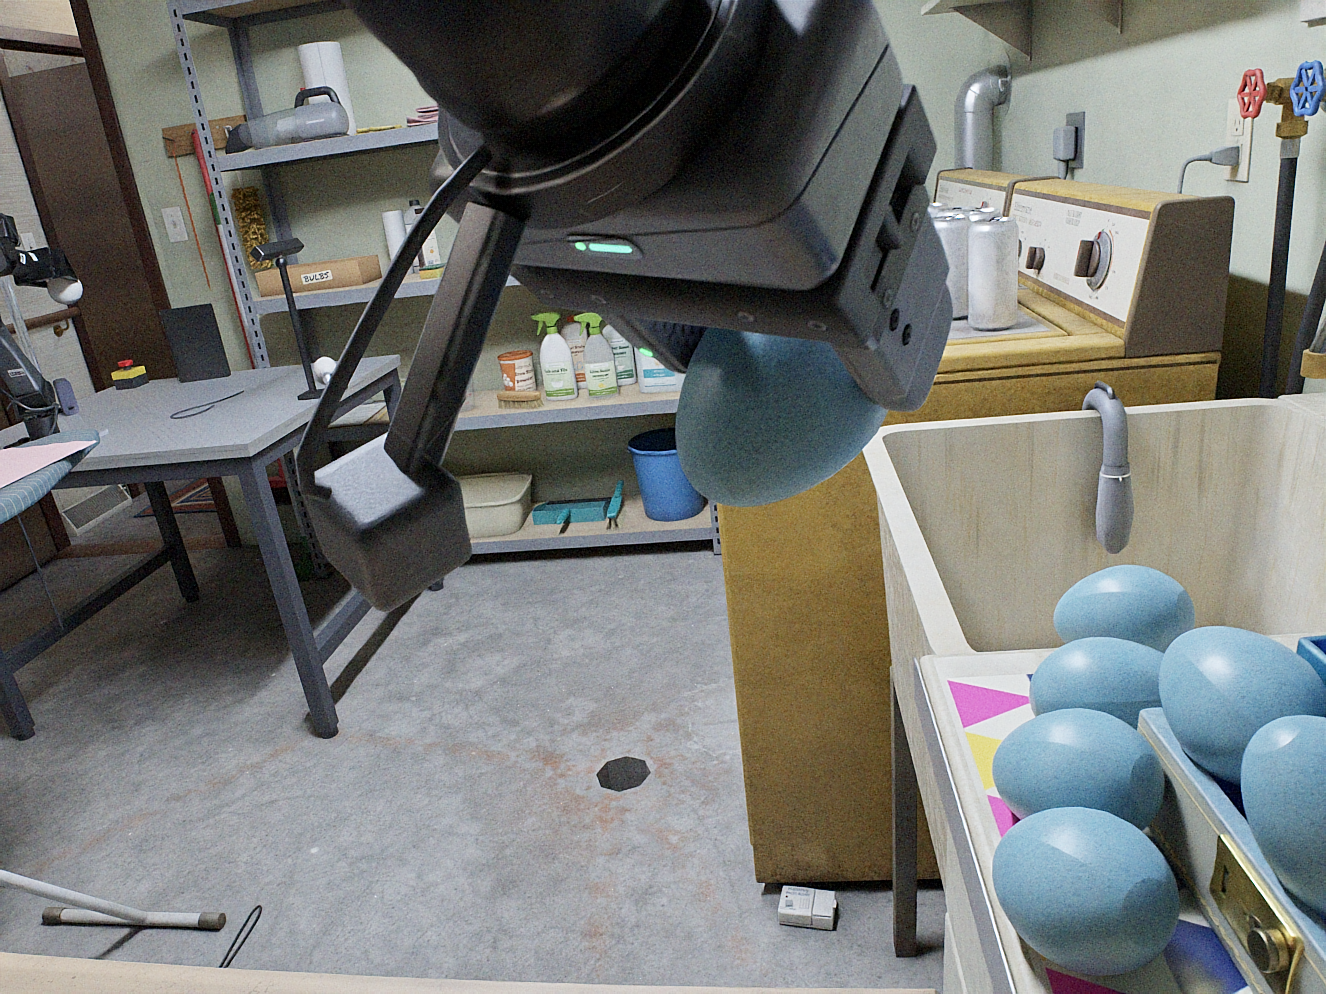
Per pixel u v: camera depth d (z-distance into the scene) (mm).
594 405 2694
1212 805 332
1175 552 1101
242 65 2730
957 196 2139
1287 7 1083
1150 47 1490
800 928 1448
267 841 1790
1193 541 1094
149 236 2967
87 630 2834
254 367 3034
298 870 1702
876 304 188
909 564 752
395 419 175
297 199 2886
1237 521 1080
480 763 1964
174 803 1937
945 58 2552
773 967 1383
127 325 4707
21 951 1561
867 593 1288
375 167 2824
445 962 1461
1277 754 281
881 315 198
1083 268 1236
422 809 1837
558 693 2194
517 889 1600
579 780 1872
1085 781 356
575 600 2655
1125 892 296
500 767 1943
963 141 2438
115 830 1867
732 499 252
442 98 150
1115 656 420
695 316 207
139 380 2638
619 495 2972
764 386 238
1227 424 1043
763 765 1419
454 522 176
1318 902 275
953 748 464
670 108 147
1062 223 1398
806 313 182
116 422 2190
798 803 1440
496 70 140
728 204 153
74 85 4261
